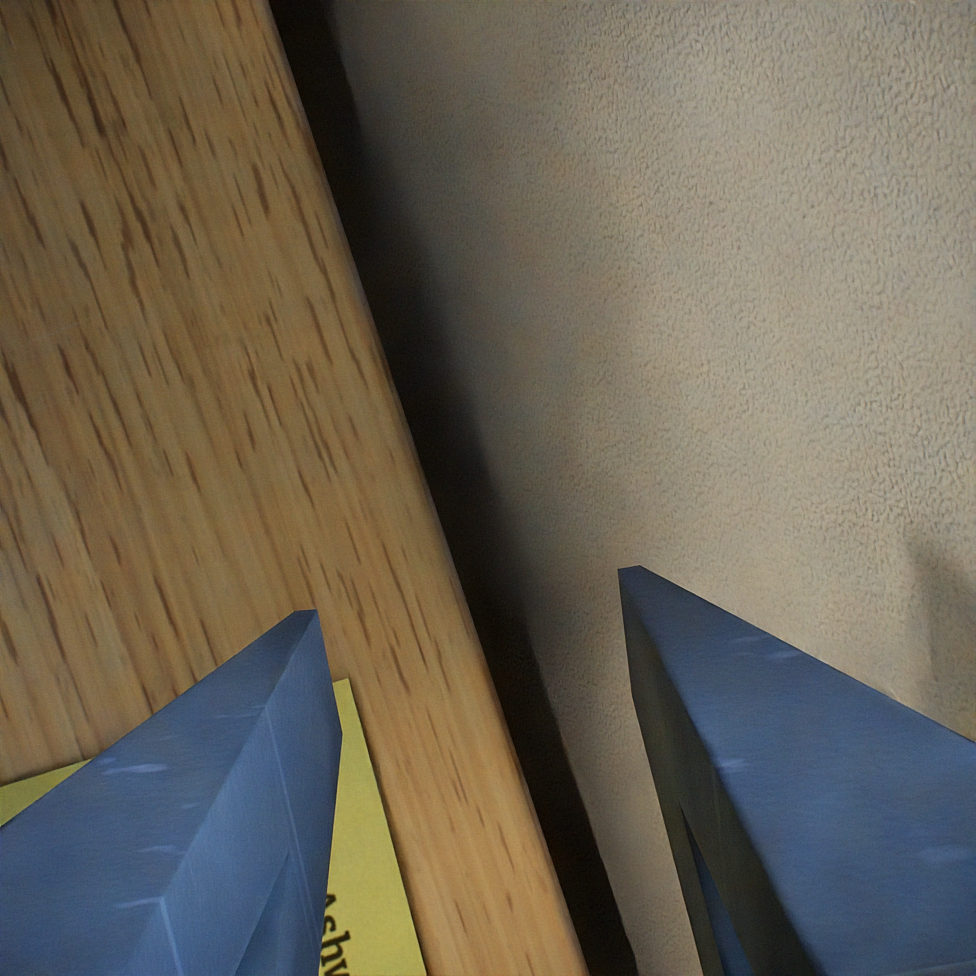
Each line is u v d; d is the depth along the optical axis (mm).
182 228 369
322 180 378
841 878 94
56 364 361
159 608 368
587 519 362
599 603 371
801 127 256
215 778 115
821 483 282
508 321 364
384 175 396
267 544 375
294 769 130
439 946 387
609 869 415
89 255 363
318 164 378
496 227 355
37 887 105
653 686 129
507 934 392
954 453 249
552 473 370
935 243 238
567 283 336
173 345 369
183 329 369
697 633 125
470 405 396
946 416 248
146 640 367
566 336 343
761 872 97
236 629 373
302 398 377
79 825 111
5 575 359
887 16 231
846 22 239
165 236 368
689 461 317
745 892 104
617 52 293
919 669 275
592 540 363
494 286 365
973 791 101
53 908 102
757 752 108
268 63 374
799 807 102
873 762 105
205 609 371
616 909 419
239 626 373
